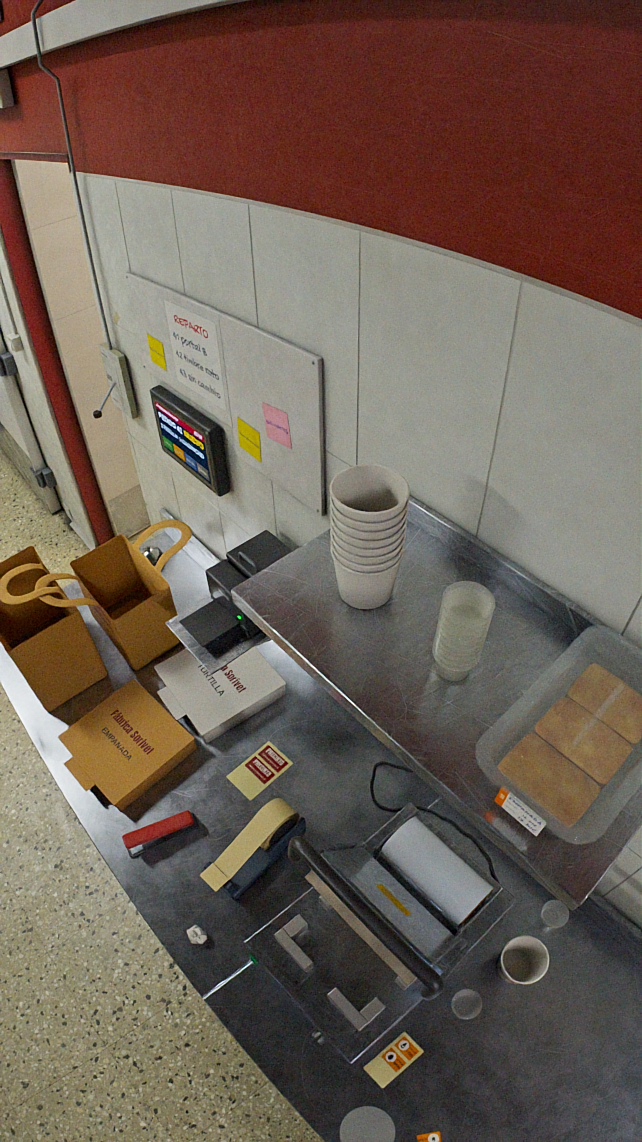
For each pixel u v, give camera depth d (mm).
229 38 711
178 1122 1416
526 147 518
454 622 667
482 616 694
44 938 1830
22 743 2400
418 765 673
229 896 1153
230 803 1322
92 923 1882
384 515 705
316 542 930
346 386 932
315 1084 898
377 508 799
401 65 560
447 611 701
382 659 775
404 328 776
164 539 1948
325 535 941
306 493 1168
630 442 601
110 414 2793
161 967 1782
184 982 1747
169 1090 1489
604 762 620
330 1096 881
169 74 848
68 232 2168
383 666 767
